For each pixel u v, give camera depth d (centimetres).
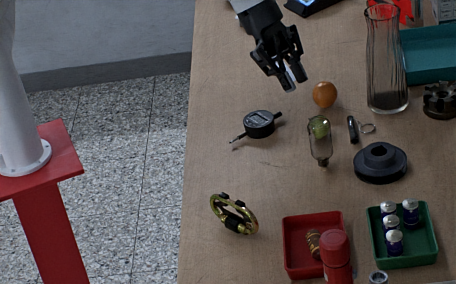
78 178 332.7
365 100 188.4
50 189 202.5
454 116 179.0
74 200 322.8
